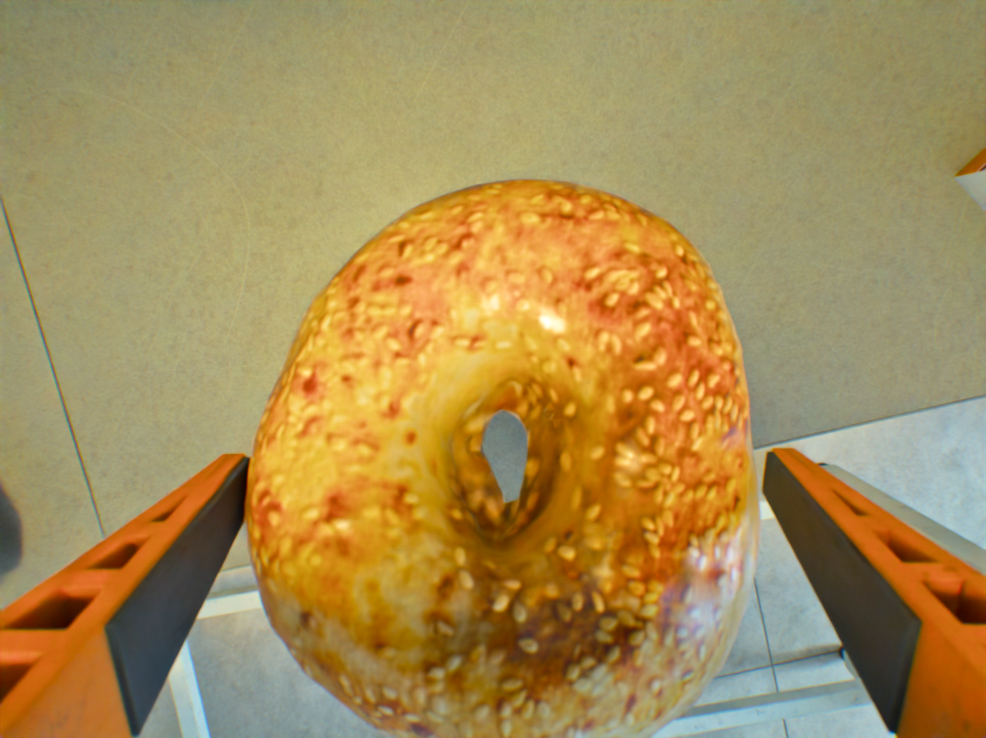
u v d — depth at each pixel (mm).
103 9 345
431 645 105
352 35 346
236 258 357
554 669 104
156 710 1373
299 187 353
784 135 349
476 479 127
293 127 350
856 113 348
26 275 359
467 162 352
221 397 365
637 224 123
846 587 98
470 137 350
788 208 353
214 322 361
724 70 346
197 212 355
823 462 1313
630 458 111
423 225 123
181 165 353
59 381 364
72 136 351
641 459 111
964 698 75
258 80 348
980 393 362
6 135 352
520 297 118
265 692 1368
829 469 1270
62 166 353
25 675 75
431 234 121
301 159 352
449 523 114
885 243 355
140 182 354
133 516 372
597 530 109
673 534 111
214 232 356
